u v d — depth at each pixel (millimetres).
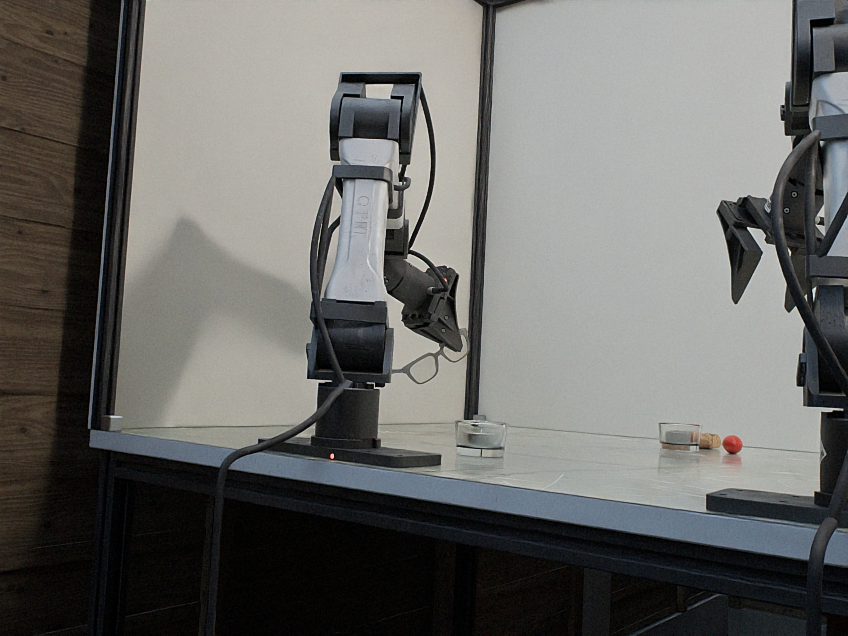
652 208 1490
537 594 1978
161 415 1123
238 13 1230
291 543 1377
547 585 2014
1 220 1014
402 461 766
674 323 1447
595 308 1540
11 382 1019
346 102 954
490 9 1720
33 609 1042
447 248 1631
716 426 1388
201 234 1176
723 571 584
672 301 1453
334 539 1455
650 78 1515
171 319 1136
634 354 1486
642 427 1465
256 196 1255
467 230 1684
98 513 1032
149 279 1110
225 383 1207
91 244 1105
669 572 599
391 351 853
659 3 1517
